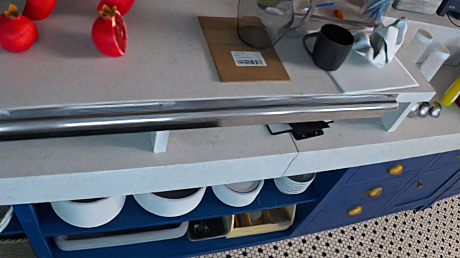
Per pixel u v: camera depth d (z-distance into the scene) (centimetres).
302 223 163.9
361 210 170.0
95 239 133.7
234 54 87.6
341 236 195.9
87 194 90.1
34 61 71.5
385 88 95.9
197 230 163.1
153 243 154.5
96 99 69.5
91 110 69.5
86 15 84.7
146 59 79.9
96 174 83.7
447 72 156.3
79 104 67.8
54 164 81.2
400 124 121.9
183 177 96.1
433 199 210.1
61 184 83.6
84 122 68.5
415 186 175.0
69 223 116.2
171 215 128.1
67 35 78.8
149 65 78.9
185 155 92.3
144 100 72.4
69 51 75.8
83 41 78.7
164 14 92.0
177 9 94.7
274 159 101.2
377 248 196.0
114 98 70.8
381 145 114.5
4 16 65.2
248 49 90.2
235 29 94.3
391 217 212.3
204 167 94.3
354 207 168.0
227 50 87.9
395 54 109.4
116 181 89.0
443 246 207.1
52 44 75.9
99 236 147.2
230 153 96.2
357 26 113.9
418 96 101.0
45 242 114.3
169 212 125.7
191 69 81.3
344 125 114.0
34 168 79.0
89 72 73.4
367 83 95.0
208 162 93.0
